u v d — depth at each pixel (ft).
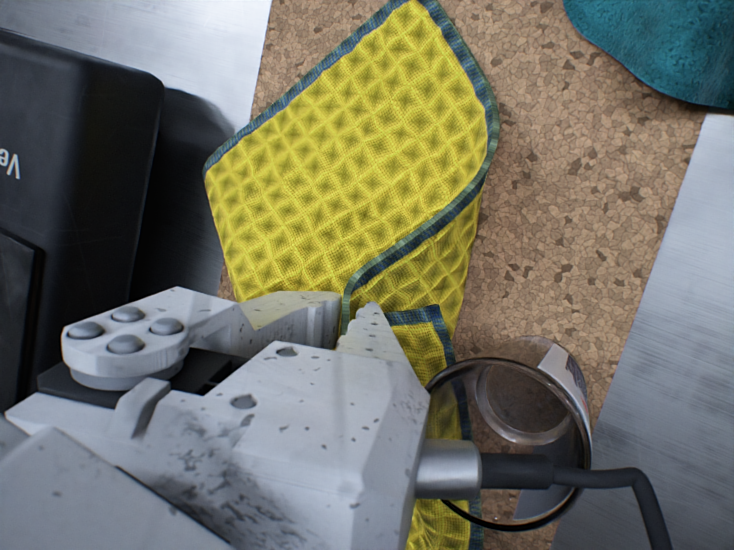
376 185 0.704
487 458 0.361
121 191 0.796
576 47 0.604
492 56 0.642
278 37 0.756
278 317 0.484
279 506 0.261
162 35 0.855
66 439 0.204
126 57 0.891
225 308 0.398
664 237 0.601
